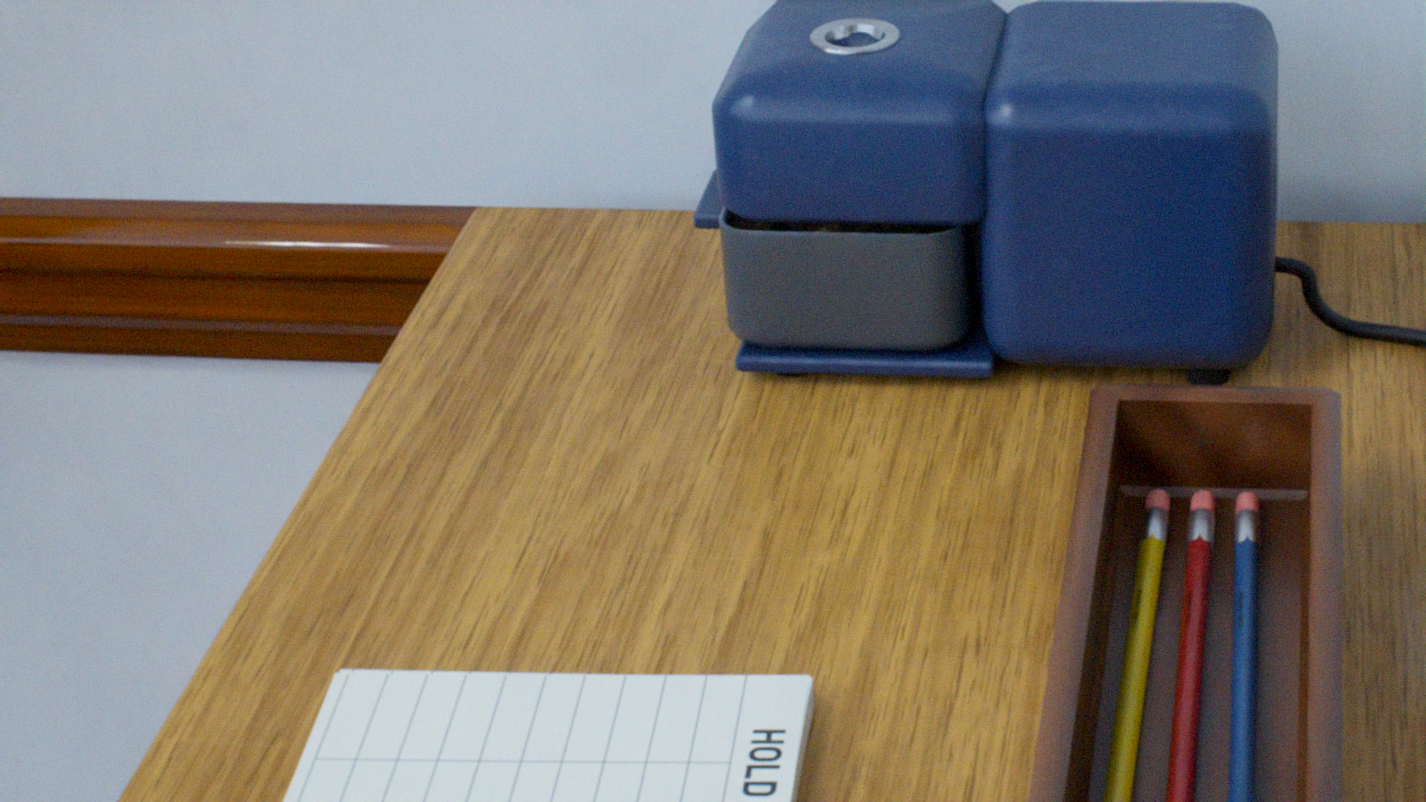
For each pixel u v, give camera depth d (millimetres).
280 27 1030
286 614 776
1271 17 983
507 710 718
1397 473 824
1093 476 752
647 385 889
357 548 806
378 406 882
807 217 858
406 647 760
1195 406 791
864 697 733
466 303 944
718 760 696
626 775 691
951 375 875
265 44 1033
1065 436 851
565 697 722
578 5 1012
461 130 1039
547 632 765
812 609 771
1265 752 691
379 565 798
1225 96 832
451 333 925
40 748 1189
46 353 1103
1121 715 698
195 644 1155
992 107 841
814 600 775
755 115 847
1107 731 702
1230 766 678
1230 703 710
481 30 1021
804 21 893
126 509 1130
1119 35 873
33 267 1059
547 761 697
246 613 777
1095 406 786
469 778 692
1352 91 991
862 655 750
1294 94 994
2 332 1091
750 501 823
